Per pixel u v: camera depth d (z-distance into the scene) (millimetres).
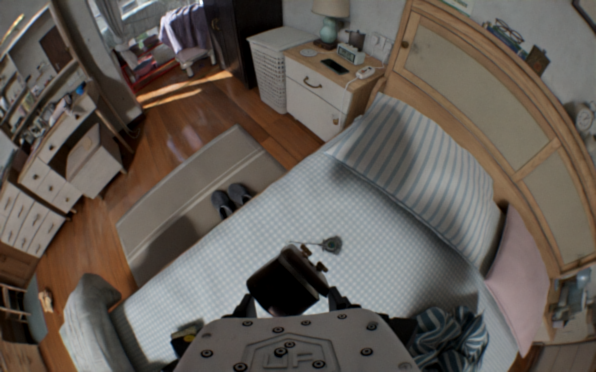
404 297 425
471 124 562
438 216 447
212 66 1883
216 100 1570
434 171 475
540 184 335
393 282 451
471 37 350
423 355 251
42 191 592
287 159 1272
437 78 589
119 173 1229
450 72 522
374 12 733
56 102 627
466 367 188
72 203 912
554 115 186
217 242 510
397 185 495
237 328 79
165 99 1641
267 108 1499
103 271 838
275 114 1465
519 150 393
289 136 1361
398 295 430
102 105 1060
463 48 409
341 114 948
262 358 56
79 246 887
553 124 202
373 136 550
